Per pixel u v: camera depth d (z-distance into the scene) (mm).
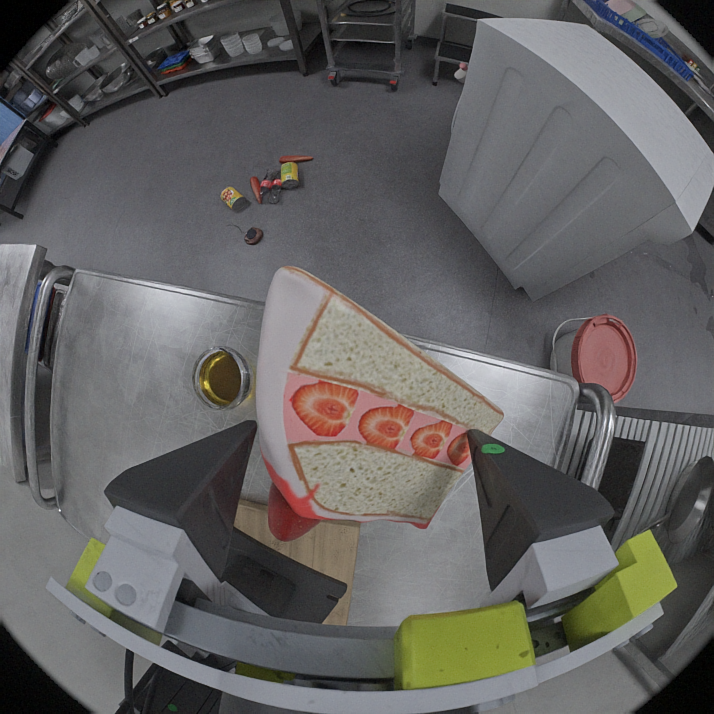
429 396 98
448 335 1187
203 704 79
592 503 59
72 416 347
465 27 1082
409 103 1294
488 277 1196
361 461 95
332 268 1236
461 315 1190
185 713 60
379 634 51
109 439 339
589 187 527
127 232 1336
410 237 1228
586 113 379
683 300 1111
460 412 109
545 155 585
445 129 1267
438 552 303
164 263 1294
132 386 342
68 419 348
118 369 346
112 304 355
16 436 349
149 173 1366
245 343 336
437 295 1202
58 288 1053
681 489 481
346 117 1304
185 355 340
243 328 337
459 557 301
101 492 334
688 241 1130
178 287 347
